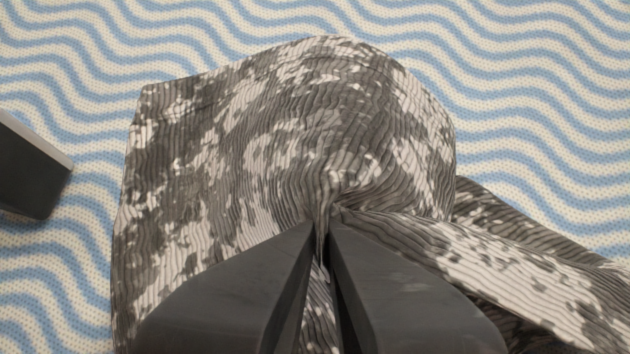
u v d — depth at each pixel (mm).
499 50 264
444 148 214
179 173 237
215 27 276
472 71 260
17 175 202
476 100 253
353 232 126
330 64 208
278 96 201
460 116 250
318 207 134
